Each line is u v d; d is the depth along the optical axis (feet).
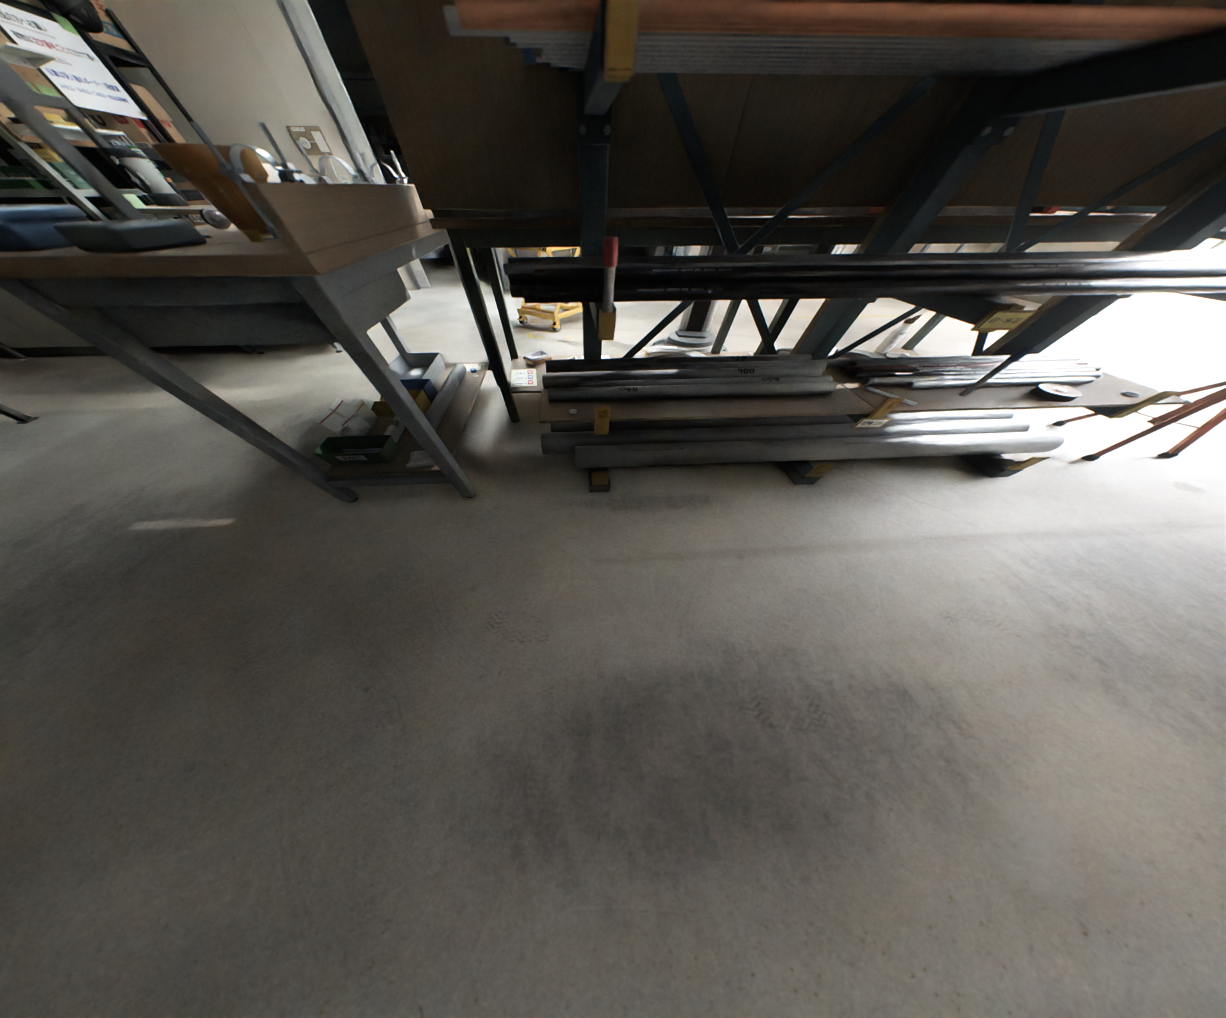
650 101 2.072
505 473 4.067
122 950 1.527
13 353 6.717
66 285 1.554
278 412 5.180
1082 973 1.478
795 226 2.771
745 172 2.403
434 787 1.940
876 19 1.192
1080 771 1.988
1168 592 2.862
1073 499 3.713
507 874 1.694
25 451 4.424
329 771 1.994
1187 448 4.429
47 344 6.600
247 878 1.686
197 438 4.647
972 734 2.123
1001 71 1.714
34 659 2.471
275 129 7.822
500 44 1.853
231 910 1.611
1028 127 2.265
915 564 3.078
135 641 2.568
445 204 2.483
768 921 1.584
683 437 3.839
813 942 1.540
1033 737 2.111
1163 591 2.869
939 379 3.172
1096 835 1.792
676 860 1.728
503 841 1.780
